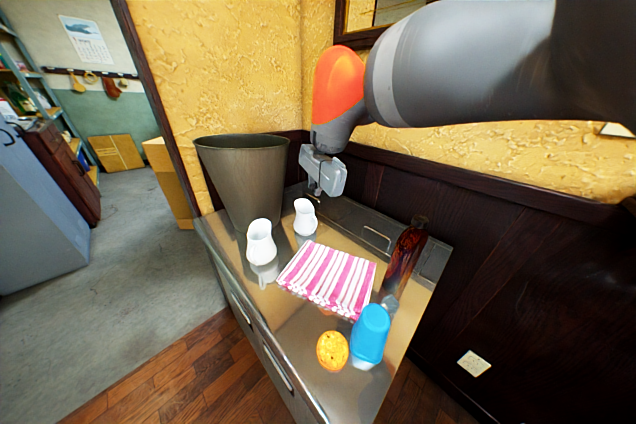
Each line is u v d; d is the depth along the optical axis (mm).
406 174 671
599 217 397
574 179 416
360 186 837
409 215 718
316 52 769
